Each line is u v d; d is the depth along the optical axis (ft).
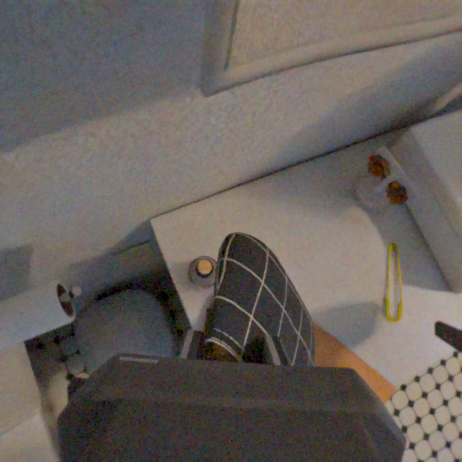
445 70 1.384
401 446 0.342
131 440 0.276
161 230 1.599
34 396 1.874
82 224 1.358
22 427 1.950
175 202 1.580
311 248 1.645
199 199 1.679
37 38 0.538
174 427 0.298
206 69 0.353
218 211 1.651
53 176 0.951
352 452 0.278
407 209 1.758
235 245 0.698
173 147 1.102
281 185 1.720
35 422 1.966
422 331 1.585
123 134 0.917
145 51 0.673
